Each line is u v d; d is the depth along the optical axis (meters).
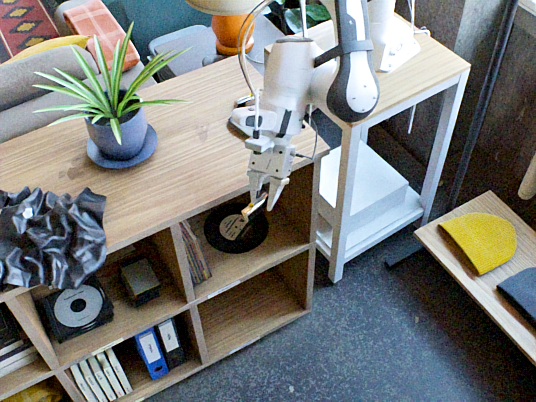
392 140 2.514
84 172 1.339
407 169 2.408
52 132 1.424
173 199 1.288
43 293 1.548
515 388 1.815
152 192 1.301
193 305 1.547
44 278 1.150
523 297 1.778
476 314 1.985
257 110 1.109
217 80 1.542
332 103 1.096
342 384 1.833
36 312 1.463
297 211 1.631
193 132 1.419
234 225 1.689
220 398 1.806
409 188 2.146
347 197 1.720
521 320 1.770
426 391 1.815
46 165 1.354
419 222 2.162
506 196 2.315
